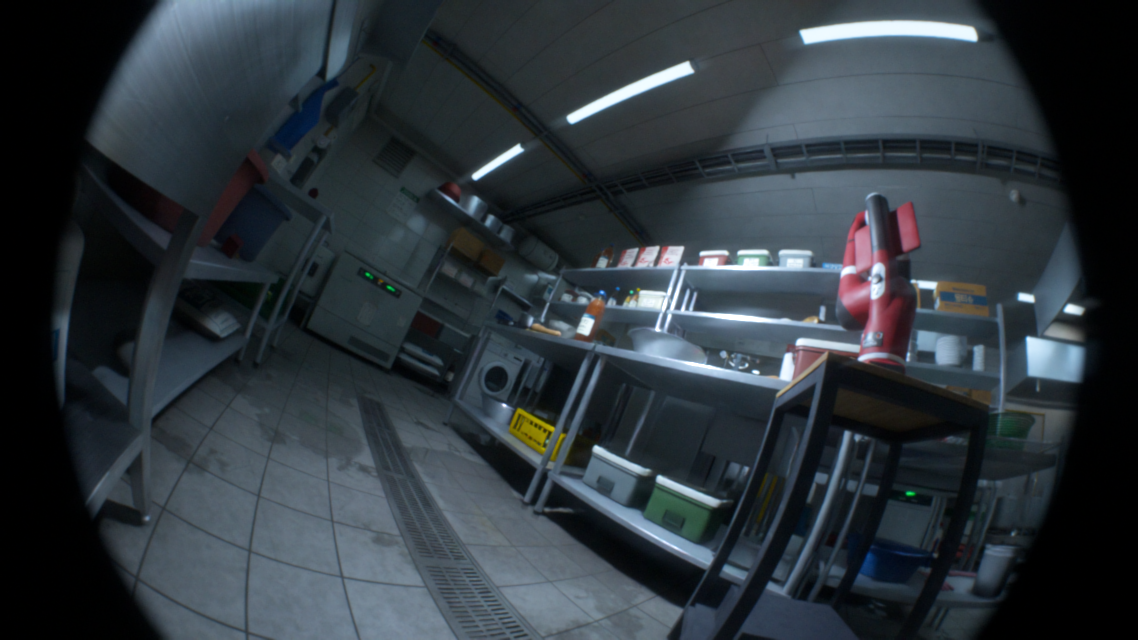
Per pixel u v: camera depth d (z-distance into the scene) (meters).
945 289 0.900
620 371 1.768
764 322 1.429
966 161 0.646
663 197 2.894
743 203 2.444
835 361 0.411
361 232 3.291
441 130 3.108
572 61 1.824
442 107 2.716
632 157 2.570
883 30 0.540
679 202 2.854
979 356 0.656
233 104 0.145
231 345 0.758
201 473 0.313
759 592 0.316
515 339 2.400
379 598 0.402
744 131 1.791
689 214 2.948
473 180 3.969
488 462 1.841
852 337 1.108
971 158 0.597
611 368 1.797
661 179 2.676
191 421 0.401
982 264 1.026
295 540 0.398
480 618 0.490
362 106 2.483
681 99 1.800
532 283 4.998
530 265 4.945
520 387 4.201
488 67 2.078
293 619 0.213
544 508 1.442
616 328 6.115
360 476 0.861
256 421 0.688
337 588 0.356
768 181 2.076
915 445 0.506
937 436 0.350
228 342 0.756
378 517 0.699
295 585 0.288
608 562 1.038
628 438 2.054
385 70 2.239
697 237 3.230
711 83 1.569
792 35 0.970
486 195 4.241
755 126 1.700
